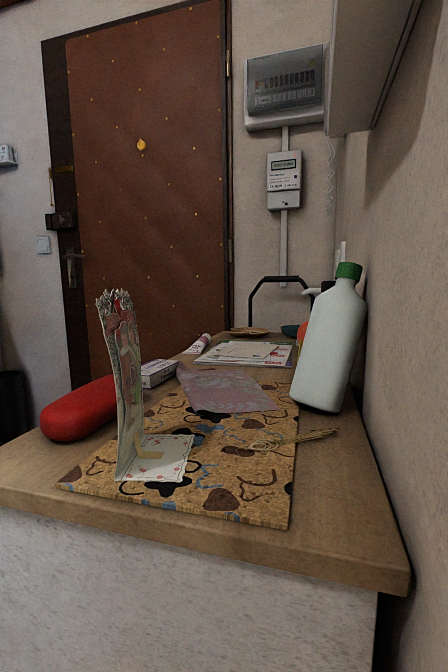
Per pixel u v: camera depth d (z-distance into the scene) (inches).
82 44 54.23
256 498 9.63
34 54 58.35
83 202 58.86
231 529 8.65
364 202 18.51
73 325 63.96
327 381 15.51
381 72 11.34
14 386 66.00
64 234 61.24
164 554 9.51
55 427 13.04
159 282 57.06
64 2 55.27
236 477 10.70
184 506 9.33
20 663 12.32
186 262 55.17
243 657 9.32
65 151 58.44
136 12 52.21
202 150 51.47
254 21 47.72
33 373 70.28
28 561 11.23
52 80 56.95
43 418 13.25
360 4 8.52
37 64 58.50
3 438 65.87
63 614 11.17
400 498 9.24
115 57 53.03
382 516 9.04
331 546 8.04
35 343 68.80
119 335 10.54
